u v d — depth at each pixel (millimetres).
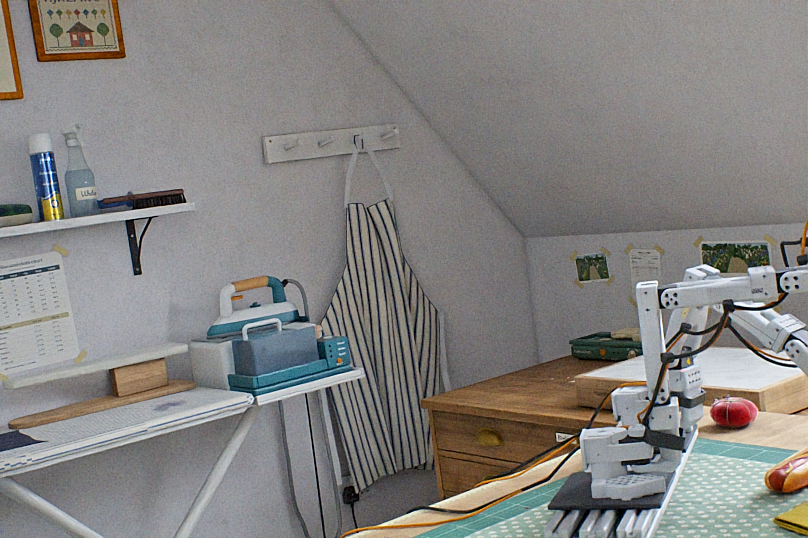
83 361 2923
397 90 3576
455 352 3711
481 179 3754
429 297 3645
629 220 3488
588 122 3210
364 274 3423
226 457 2898
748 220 3179
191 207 2910
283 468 3293
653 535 1312
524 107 3314
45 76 2873
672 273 3434
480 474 2860
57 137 2890
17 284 2819
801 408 2340
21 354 2823
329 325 3337
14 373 2813
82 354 2920
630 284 3570
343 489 3413
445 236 3691
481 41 3176
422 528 1469
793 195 2996
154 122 3056
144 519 3022
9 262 2808
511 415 2712
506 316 3856
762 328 1439
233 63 3210
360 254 3412
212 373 2938
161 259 3063
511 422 2737
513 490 1582
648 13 2750
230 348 2888
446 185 3697
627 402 1597
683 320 1519
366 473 3413
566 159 3408
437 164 3674
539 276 3882
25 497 2527
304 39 3360
